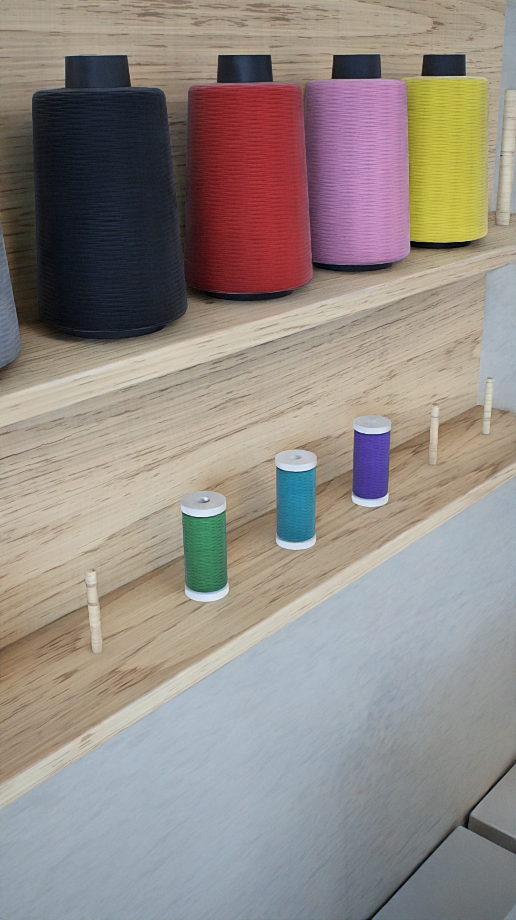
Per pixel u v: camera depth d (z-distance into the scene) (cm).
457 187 57.9
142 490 53.0
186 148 49.3
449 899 94.3
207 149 44.8
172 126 48.3
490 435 74.1
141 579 54.1
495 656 101.4
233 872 72.4
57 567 49.6
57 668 46.2
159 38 46.3
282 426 61.2
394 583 80.6
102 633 49.0
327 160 51.3
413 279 52.8
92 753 57.3
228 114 43.8
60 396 36.2
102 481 50.5
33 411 35.4
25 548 47.7
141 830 62.6
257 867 74.9
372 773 86.1
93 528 50.8
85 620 50.2
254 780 71.5
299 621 70.9
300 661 72.4
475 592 93.5
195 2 47.5
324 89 50.4
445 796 100.3
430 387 74.2
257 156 44.4
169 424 53.3
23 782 39.5
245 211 45.1
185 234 47.8
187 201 47.0
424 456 70.3
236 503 59.5
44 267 40.4
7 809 53.1
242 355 56.6
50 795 55.4
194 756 65.1
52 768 40.6
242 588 53.0
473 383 79.5
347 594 75.2
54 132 37.9
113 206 38.5
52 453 47.5
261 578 54.0
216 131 44.2
